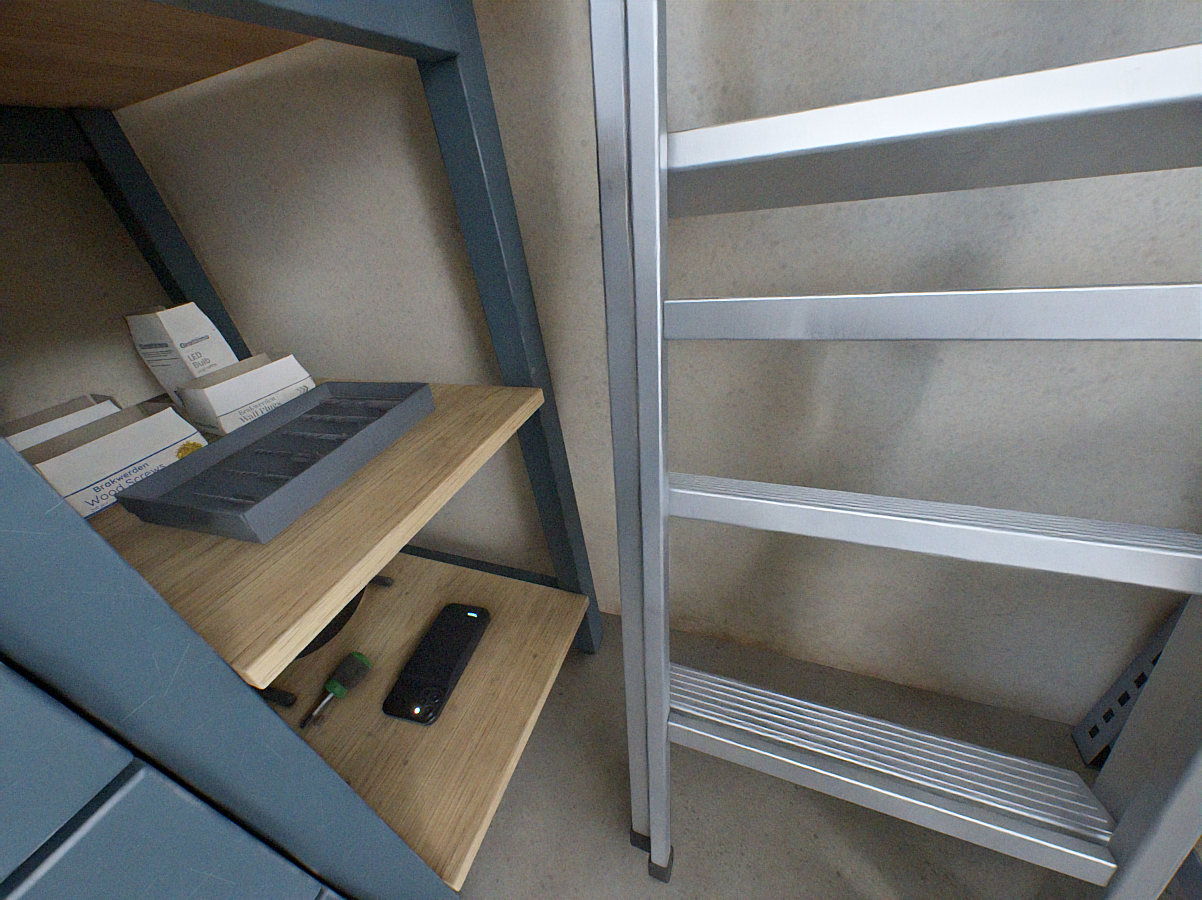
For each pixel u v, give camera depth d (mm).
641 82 228
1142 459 398
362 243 571
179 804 196
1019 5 288
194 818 202
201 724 214
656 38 220
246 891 226
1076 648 522
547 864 532
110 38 348
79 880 168
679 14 348
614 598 792
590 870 523
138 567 303
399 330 629
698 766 598
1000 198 339
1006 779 357
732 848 524
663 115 238
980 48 303
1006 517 298
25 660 161
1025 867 481
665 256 265
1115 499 423
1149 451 393
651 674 376
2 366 523
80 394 583
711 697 439
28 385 542
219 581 281
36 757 155
